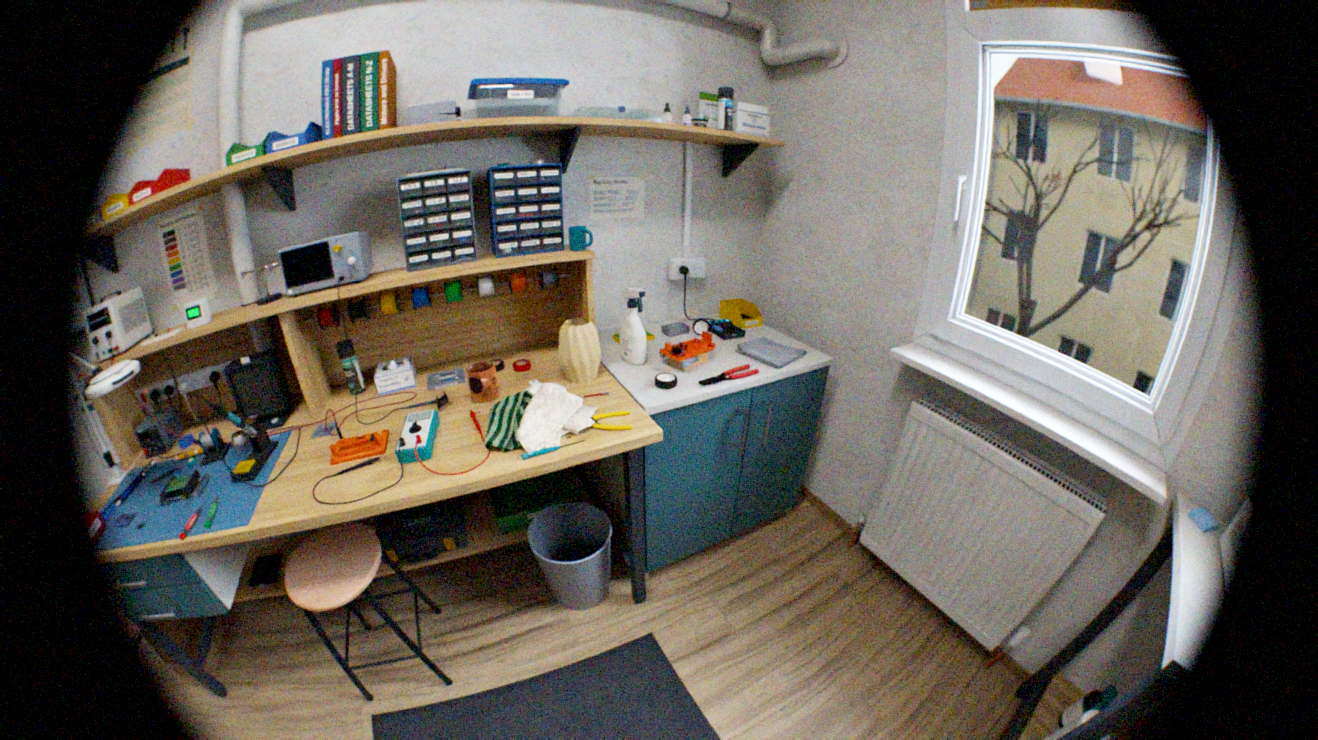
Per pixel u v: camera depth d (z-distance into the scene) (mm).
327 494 639
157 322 628
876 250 1216
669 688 993
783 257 1626
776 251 1654
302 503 601
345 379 1080
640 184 1346
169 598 402
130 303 483
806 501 1764
